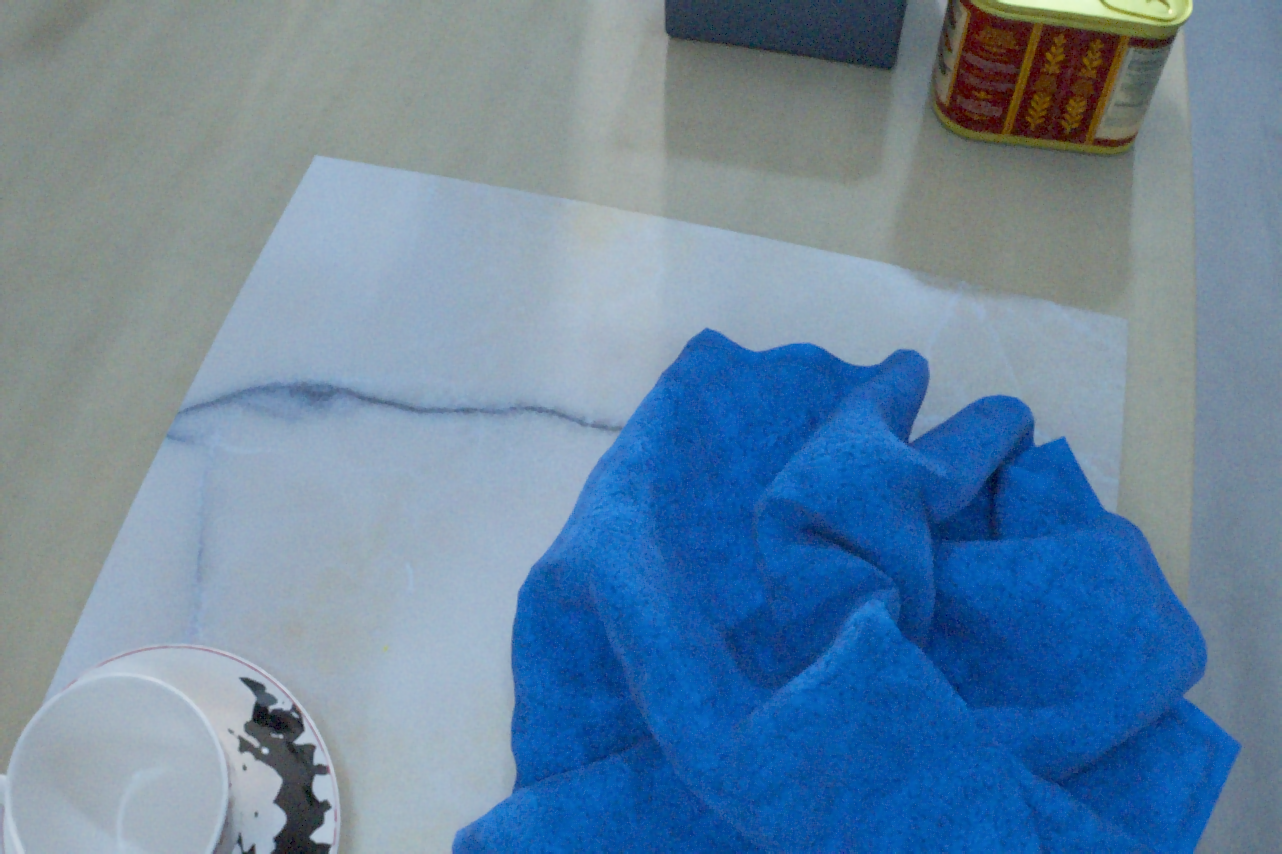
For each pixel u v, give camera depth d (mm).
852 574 344
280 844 352
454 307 466
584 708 370
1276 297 1500
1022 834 317
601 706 371
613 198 494
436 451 433
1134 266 471
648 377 447
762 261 474
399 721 382
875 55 523
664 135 512
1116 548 365
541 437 435
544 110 522
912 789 328
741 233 482
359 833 362
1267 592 1281
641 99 523
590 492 392
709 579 389
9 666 392
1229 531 1324
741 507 409
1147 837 348
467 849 346
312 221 492
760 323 459
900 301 463
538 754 362
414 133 517
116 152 521
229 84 540
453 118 521
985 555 370
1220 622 1265
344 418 442
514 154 508
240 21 565
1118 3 440
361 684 388
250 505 424
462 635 397
